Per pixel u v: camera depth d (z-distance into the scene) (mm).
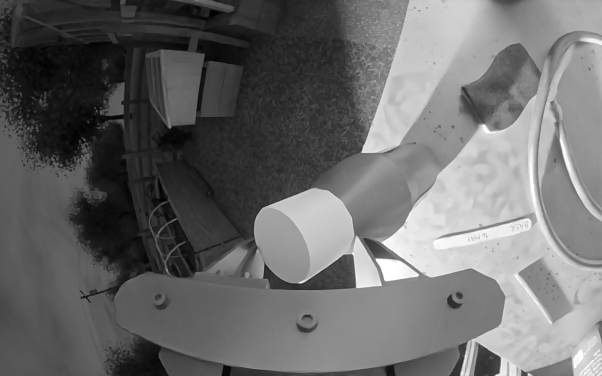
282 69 1514
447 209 231
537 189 130
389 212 108
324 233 84
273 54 1549
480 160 192
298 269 85
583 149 77
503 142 166
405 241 281
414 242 271
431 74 212
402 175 108
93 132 14234
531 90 111
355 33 1049
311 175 1515
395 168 109
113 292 28582
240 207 2330
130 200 47893
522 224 155
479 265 201
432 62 206
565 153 96
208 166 2790
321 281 1645
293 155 1603
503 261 175
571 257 87
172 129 2887
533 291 132
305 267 81
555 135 109
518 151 153
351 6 1005
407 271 84
